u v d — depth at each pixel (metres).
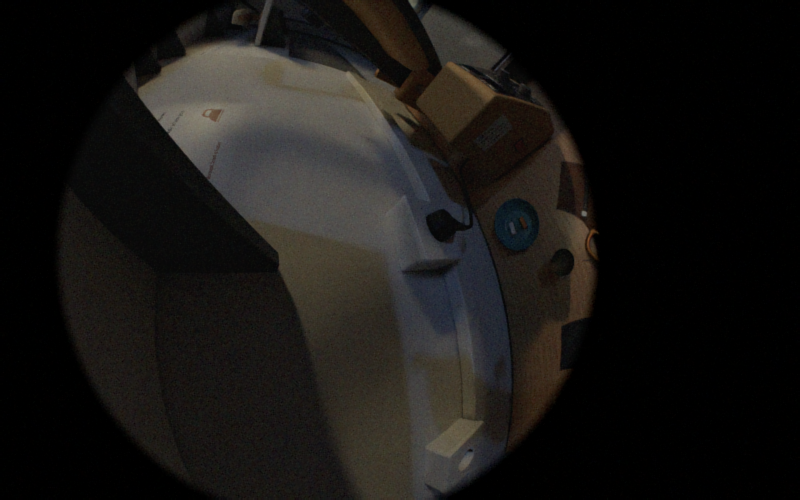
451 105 0.199
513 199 0.265
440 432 0.152
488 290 0.298
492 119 0.166
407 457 0.127
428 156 0.410
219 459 0.080
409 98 0.343
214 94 0.232
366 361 0.163
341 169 0.251
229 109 0.225
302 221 0.196
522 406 0.184
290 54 0.458
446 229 0.187
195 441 0.081
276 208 0.190
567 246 0.167
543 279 0.219
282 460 0.098
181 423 0.084
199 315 0.128
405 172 0.312
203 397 0.102
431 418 0.157
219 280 0.144
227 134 0.204
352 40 0.227
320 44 0.793
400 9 0.106
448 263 0.226
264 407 0.117
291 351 0.145
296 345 0.148
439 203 0.275
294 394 0.130
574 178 0.131
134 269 0.085
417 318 0.204
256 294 0.152
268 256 0.128
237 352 0.129
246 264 0.134
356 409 0.140
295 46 0.563
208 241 0.092
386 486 0.103
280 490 0.080
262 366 0.131
